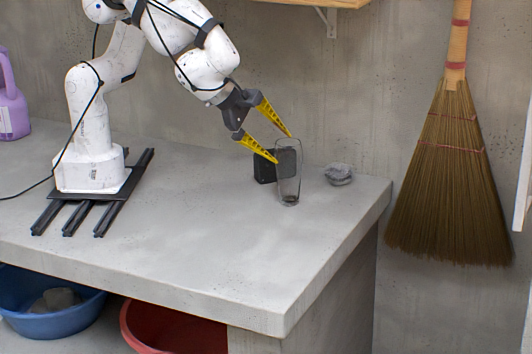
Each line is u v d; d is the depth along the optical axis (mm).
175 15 1395
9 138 2016
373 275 1887
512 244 1714
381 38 1645
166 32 1415
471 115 1568
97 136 1642
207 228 1569
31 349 1886
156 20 1415
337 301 1655
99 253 1482
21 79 2161
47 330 1881
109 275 1441
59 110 2148
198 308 1374
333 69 1725
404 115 1697
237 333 1429
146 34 1438
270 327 1317
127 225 1586
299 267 1425
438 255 1718
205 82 1432
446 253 1713
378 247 1874
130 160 1898
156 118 2008
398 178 1770
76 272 1479
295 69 1768
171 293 1389
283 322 1301
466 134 1589
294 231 1552
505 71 1559
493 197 1657
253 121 1879
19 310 2036
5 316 1881
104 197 1650
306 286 1370
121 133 2068
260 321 1321
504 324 1810
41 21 2040
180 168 1848
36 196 1718
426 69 1630
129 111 2038
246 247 1495
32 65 2121
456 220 1675
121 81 1667
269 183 1763
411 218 1725
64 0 1976
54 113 2161
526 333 1166
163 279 1393
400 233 1755
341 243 1510
